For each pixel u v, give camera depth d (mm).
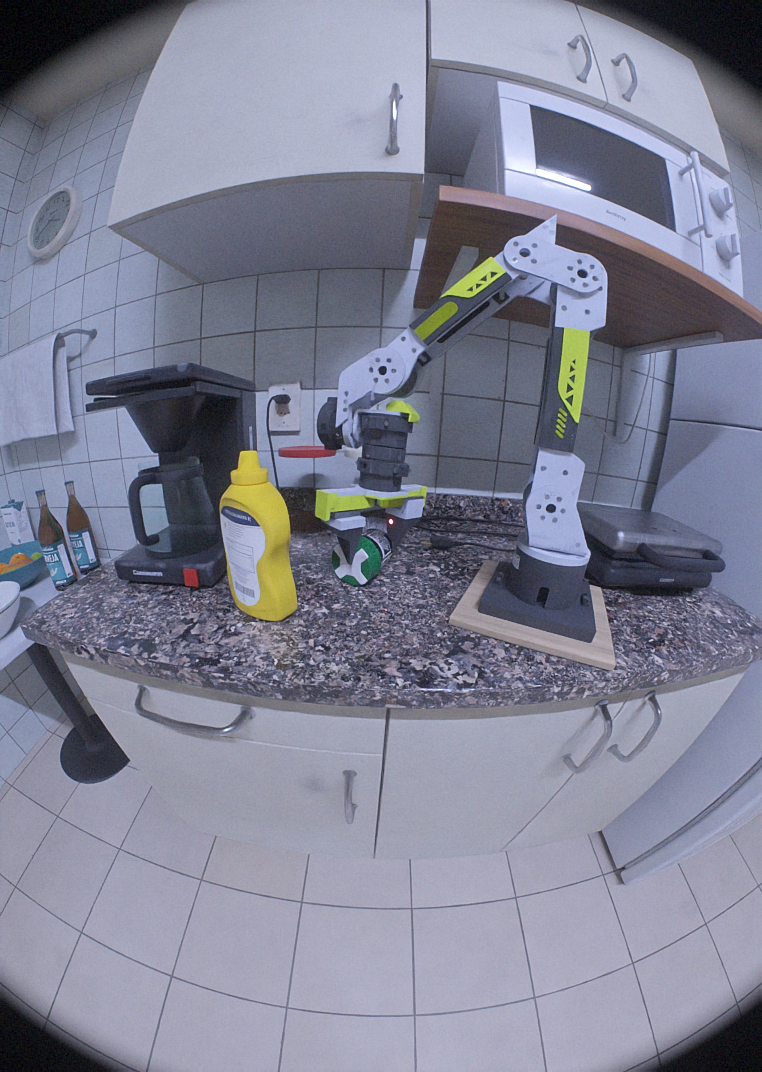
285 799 436
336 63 152
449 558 542
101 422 688
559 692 271
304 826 490
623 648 309
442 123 294
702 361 471
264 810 466
